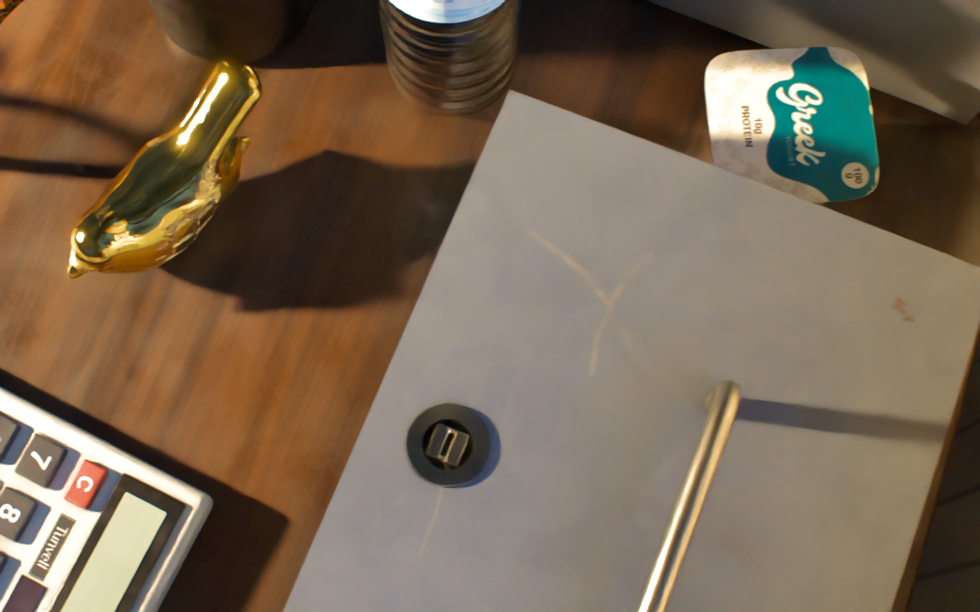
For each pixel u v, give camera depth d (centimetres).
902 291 44.3
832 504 42.3
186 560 50.1
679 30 56.4
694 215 45.0
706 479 39.2
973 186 54.5
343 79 55.7
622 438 42.9
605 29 56.4
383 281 53.2
